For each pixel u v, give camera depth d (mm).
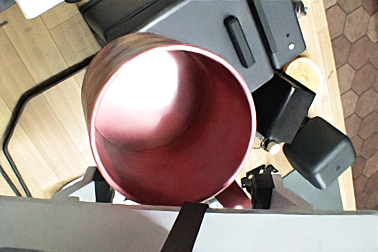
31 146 587
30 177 606
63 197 232
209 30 478
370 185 2801
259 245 194
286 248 193
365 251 191
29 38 524
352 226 206
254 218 211
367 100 2405
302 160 646
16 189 598
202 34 476
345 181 935
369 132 2541
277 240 197
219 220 209
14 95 546
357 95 2349
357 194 2775
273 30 522
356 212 216
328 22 2033
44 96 565
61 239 192
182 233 189
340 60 2175
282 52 542
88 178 252
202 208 215
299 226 206
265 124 586
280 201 246
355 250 191
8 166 584
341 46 2137
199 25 470
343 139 634
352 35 2138
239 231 202
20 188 606
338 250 191
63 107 584
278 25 522
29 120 570
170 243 179
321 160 631
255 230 203
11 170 589
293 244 195
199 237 198
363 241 196
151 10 456
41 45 534
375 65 2311
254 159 781
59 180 629
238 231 202
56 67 556
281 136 590
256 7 493
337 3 2011
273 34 525
